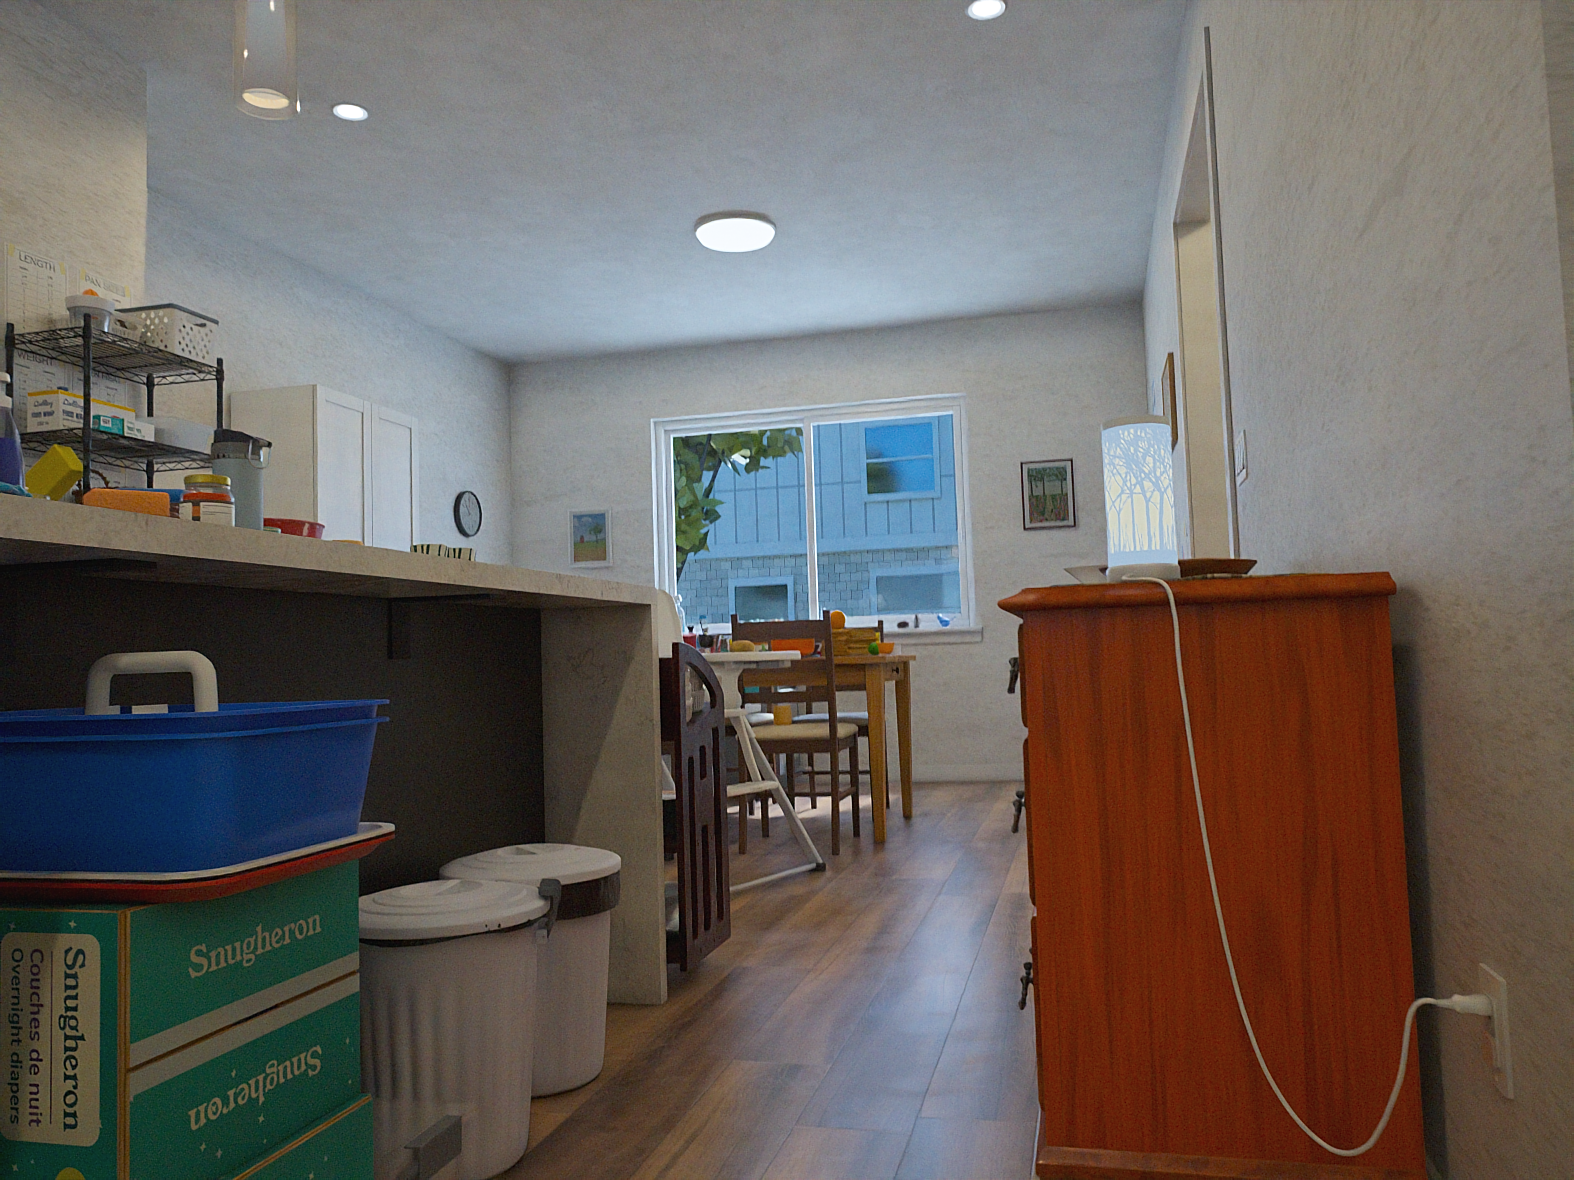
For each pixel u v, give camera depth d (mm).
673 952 2707
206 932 1132
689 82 4096
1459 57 1176
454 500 7079
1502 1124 1204
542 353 7569
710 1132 1892
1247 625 1480
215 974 1141
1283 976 1448
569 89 4118
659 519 7611
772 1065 2195
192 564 1389
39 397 3294
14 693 1387
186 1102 1098
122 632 1546
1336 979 1433
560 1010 2079
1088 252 5983
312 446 5115
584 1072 2112
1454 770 1307
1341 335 1758
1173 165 4397
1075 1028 1504
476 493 7340
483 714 2450
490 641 2493
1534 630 1052
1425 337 1336
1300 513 2162
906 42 3876
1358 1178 1407
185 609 1656
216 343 5182
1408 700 1484
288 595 1870
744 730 4186
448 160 4659
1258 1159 1443
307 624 1912
